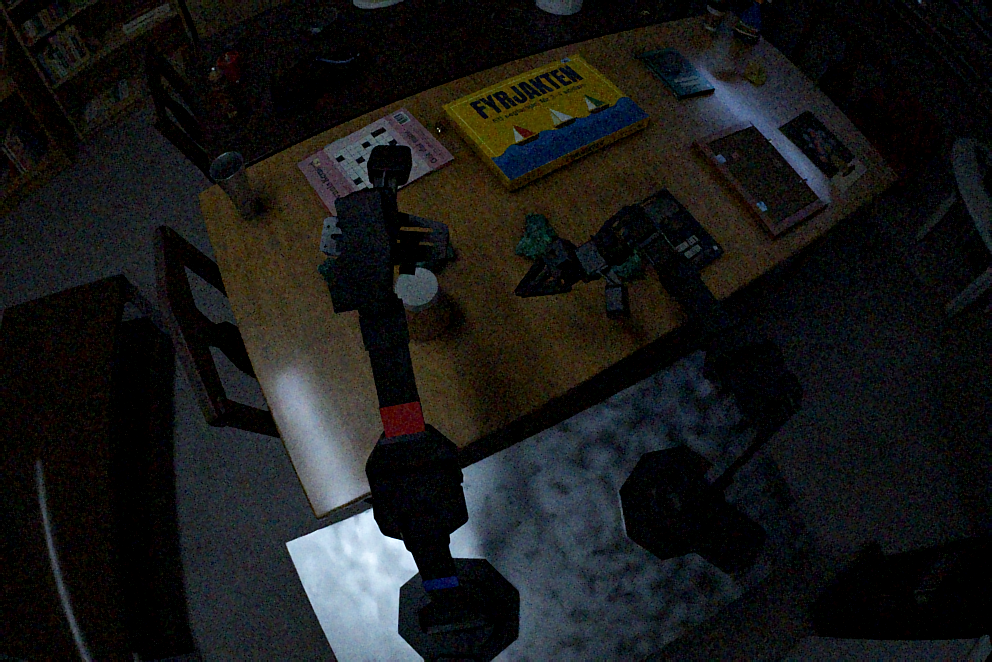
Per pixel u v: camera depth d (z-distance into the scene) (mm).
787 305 1868
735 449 645
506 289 1054
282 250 1103
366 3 1458
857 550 1474
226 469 1674
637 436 998
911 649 803
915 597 1021
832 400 1709
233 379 1801
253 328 1034
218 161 1016
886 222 2037
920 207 2085
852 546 1483
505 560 915
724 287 1048
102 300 1438
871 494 1552
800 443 1653
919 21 2770
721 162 1157
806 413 1695
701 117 1246
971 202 1423
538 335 1015
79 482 1211
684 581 882
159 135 2319
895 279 1910
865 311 1850
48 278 2010
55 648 1002
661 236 745
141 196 2160
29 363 1358
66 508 1178
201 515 1610
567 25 1415
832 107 1295
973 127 2441
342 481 914
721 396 603
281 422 958
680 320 1020
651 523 904
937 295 1875
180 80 1402
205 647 1425
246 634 1453
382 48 1380
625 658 830
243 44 1437
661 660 1397
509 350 1004
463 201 1139
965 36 2368
